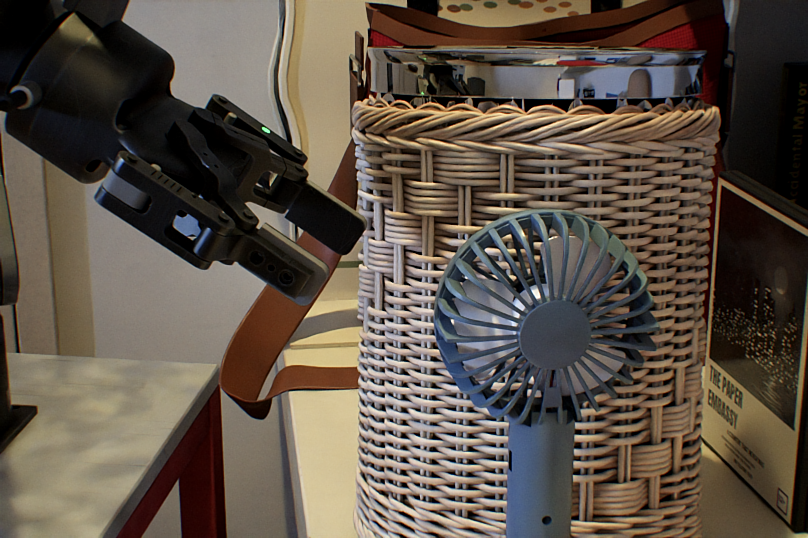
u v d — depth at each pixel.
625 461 0.761
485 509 0.758
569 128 0.716
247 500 1.480
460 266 0.664
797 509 0.870
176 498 1.469
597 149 0.720
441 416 0.760
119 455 0.999
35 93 0.653
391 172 0.760
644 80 0.737
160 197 0.630
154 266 1.391
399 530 0.783
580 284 0.683
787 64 1.289
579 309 0.663
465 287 0.681
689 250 0.768
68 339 1.402
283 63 1.194
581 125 0.717
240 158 0.706
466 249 0.672
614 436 0.763
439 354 0.755
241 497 1.478
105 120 0.658
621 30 1.175
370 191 0.820
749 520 0.890
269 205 0.732
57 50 0.659
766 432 0.899
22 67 0.673
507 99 0.730
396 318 0.776
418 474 0.772
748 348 0.915
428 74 0.745
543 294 0.658
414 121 0.747
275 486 1.480
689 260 0.769
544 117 0.716
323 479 0.941
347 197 1.146
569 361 0.670
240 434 1.457
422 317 0.760
